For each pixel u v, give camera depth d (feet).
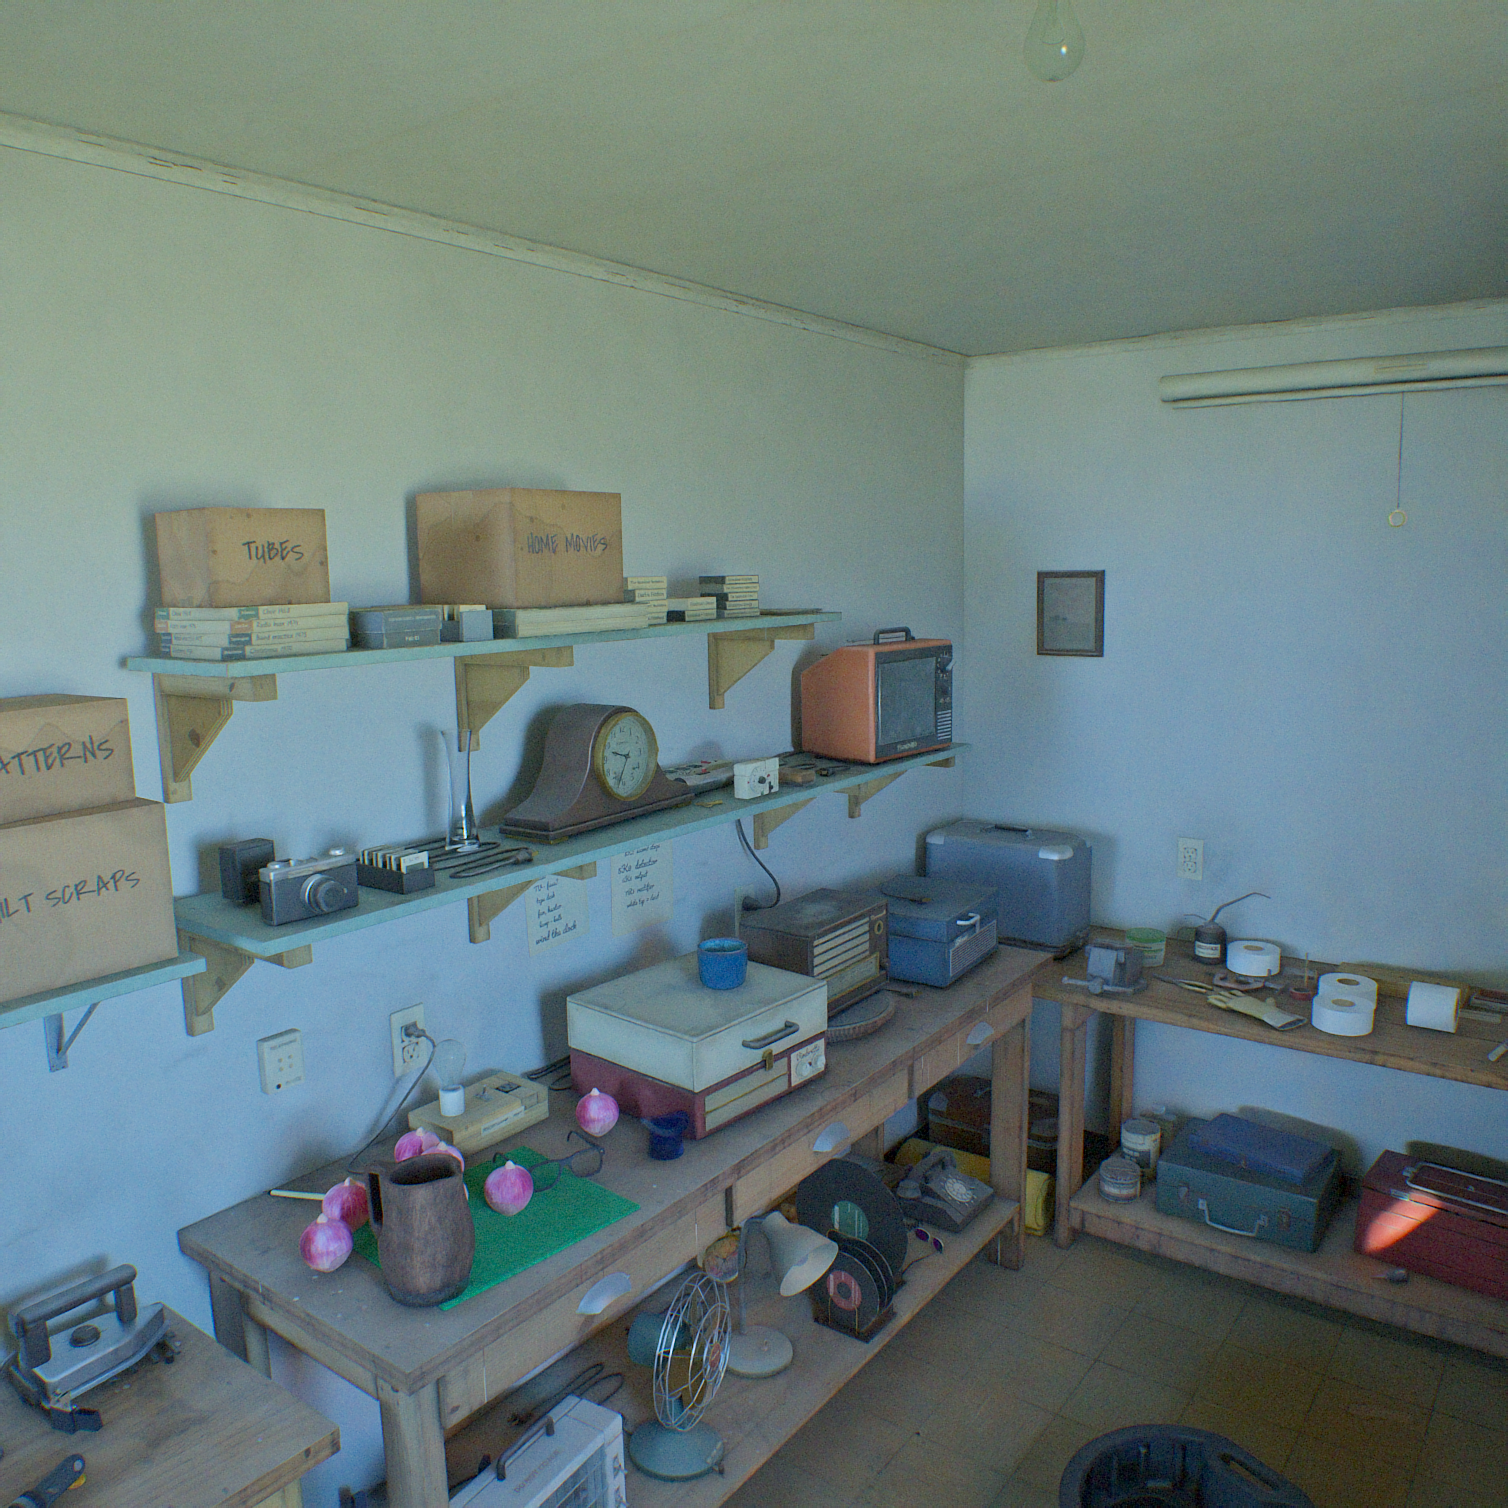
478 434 7.233
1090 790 11.821
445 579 6.611
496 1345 5.425
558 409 7.733
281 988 6.443
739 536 9.330
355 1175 6.586
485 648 6.131
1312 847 10.641
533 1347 5.617
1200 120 5.419
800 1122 7.177
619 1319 8.795
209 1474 4.771
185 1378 5.370
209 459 5.900
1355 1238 9.624
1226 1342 9.339
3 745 4.561
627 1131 7.076
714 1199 6.675
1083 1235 10.948
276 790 6.338
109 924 4.819
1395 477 9.858
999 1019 9.516
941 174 6.202
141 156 5.446
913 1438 8.405
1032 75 4.902
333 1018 6.719
